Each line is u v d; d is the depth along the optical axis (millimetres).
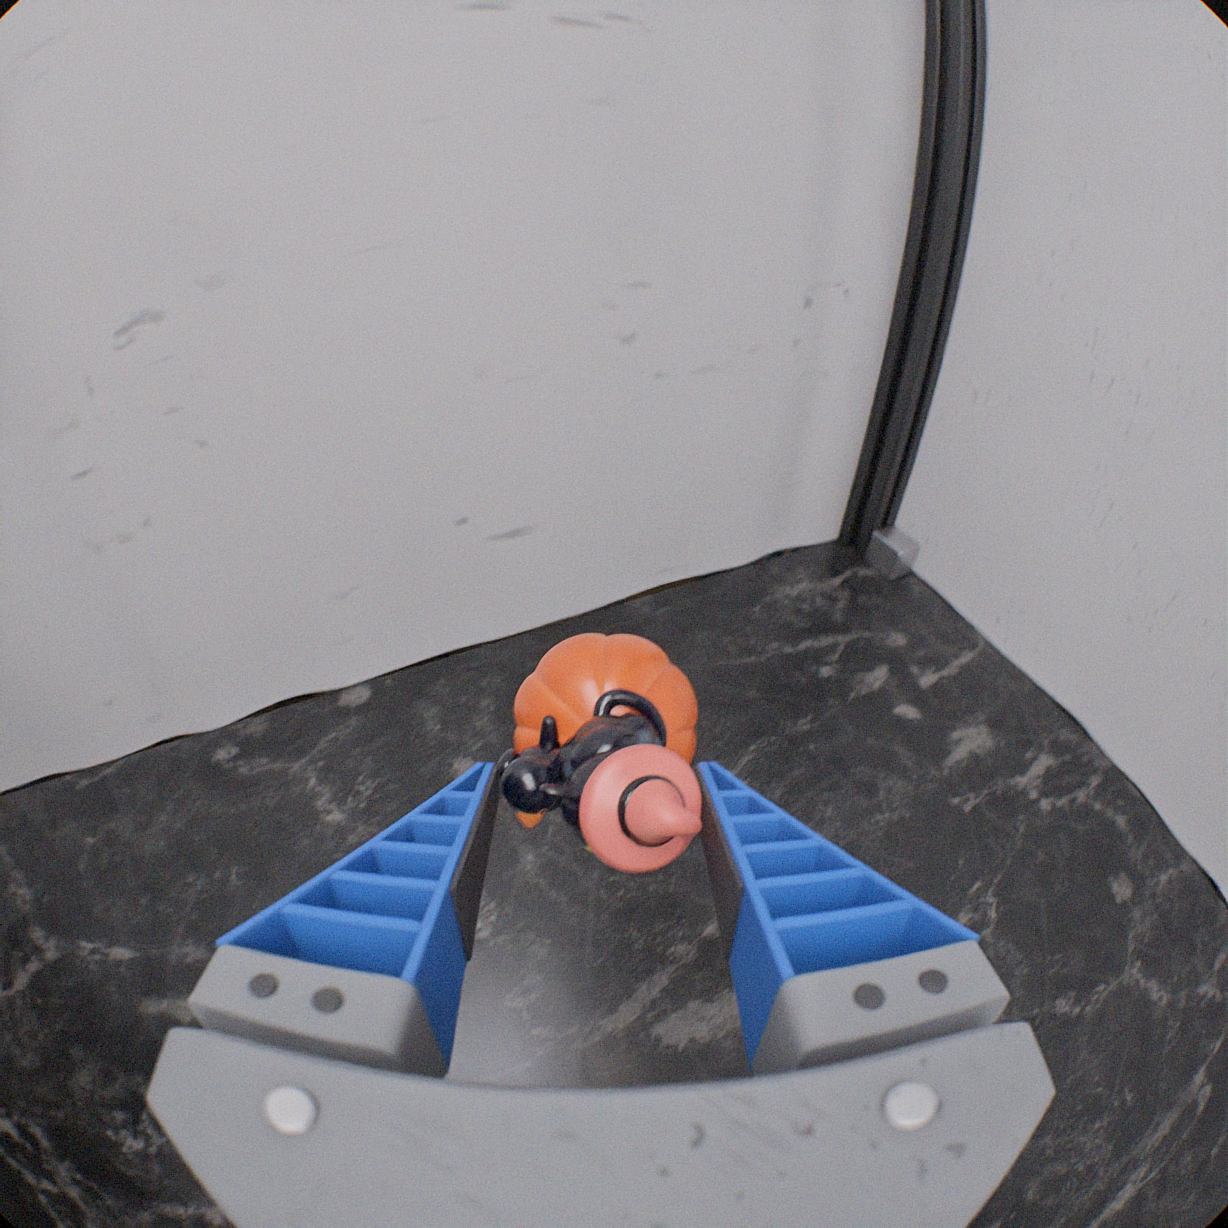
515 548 422
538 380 348
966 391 431
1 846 261
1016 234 320
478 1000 263
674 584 1941
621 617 492
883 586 535
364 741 387
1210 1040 157
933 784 368
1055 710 415
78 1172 95
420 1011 65
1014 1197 139
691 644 470
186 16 103
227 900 285
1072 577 383
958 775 372
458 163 240
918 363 425
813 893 89
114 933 247
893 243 383
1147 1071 168
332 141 203
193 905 277
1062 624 403
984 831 335
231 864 304
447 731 398
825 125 297
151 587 297
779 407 450
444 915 83
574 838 342
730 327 385
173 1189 128
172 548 296
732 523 512
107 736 335
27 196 118
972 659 462
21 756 299
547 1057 241
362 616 396
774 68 255
